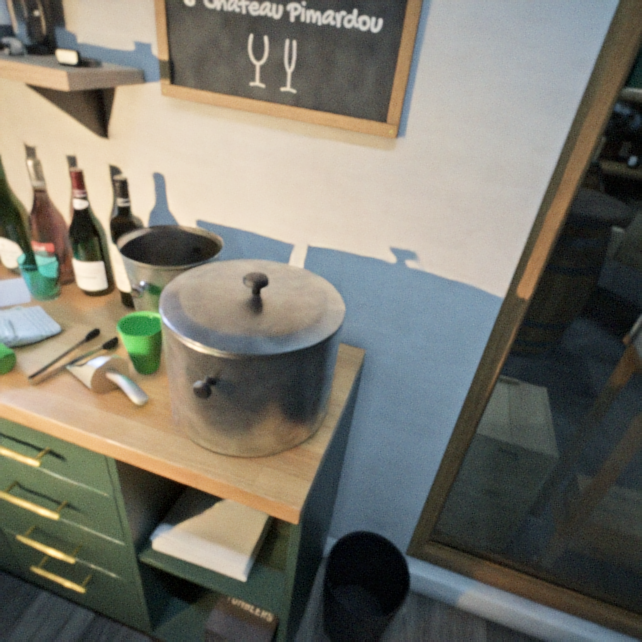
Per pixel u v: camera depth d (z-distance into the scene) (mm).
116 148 982
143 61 867
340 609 1167
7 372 823
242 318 658
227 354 604
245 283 697
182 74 846
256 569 980
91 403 787
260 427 688
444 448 1131
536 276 876
